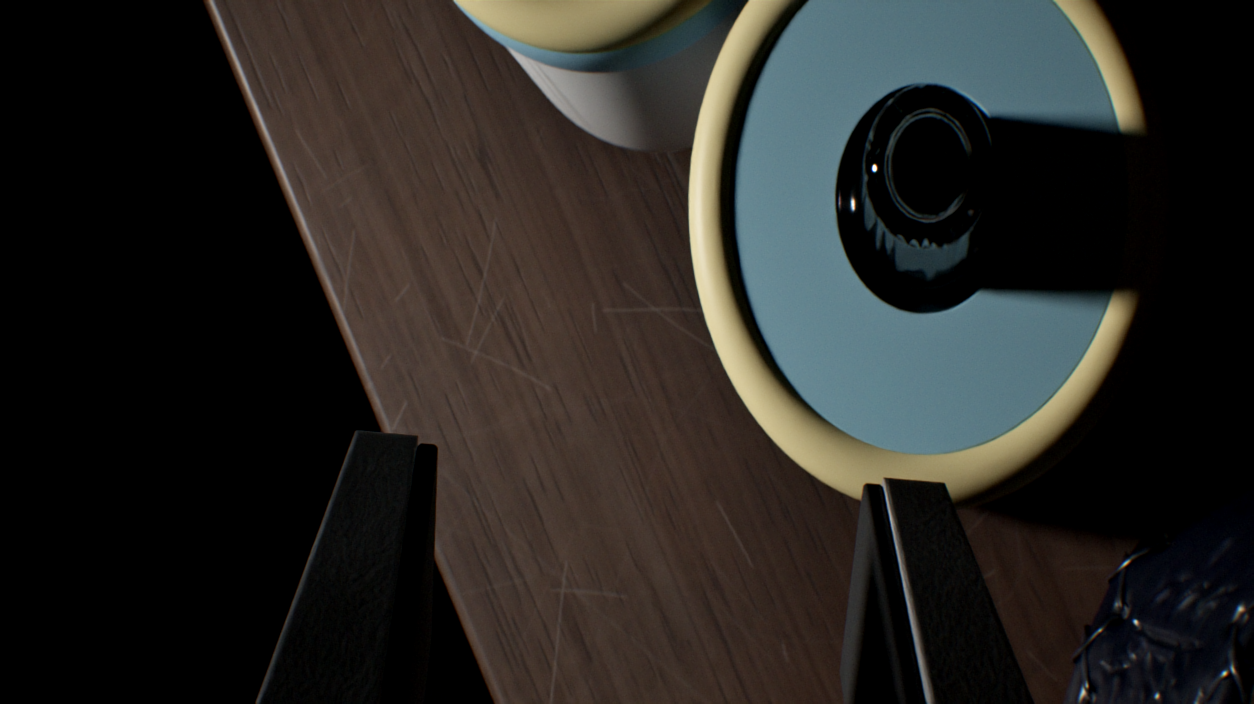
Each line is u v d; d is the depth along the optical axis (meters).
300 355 0.972
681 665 0.430
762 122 0.310
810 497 0.427
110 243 1.237
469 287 0.441
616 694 0.432
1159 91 0.416
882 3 0.308
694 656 0.429
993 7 0.306
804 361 0.307
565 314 0.437
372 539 0.171
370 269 0.445
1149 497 0.417
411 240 0.444
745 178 0.310
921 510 0.183
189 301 1.228
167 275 1.230
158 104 1.237
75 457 0.760
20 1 1.254
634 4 0.313
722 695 0.428
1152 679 0.290
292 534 0.746
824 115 0.309
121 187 1.238
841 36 0.309
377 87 0.447
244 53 0.452
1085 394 0.300
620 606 0.432
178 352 1.227
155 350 1.229
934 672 0.163
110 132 1.240
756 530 0.429
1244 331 0.411
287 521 0.746
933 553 0.177
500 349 0.439
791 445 0.307
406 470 0.180
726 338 0.309
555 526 0.436
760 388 0.307
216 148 1.229
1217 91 0.415
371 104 0.447
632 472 0.433
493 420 0.439
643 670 0.431
